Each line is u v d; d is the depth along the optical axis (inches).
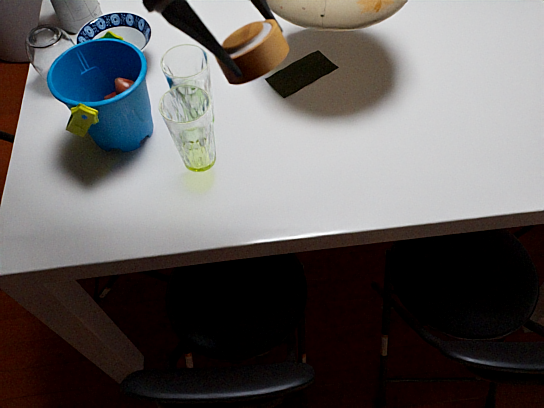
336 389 53.25
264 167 34.89
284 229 32.11
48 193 34.38
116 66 35.49
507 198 32.72
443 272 40.73
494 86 38.10
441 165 34.36
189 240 31.95
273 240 31.72
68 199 34.05
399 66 39.71
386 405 52.24
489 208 32.36
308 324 57.13
